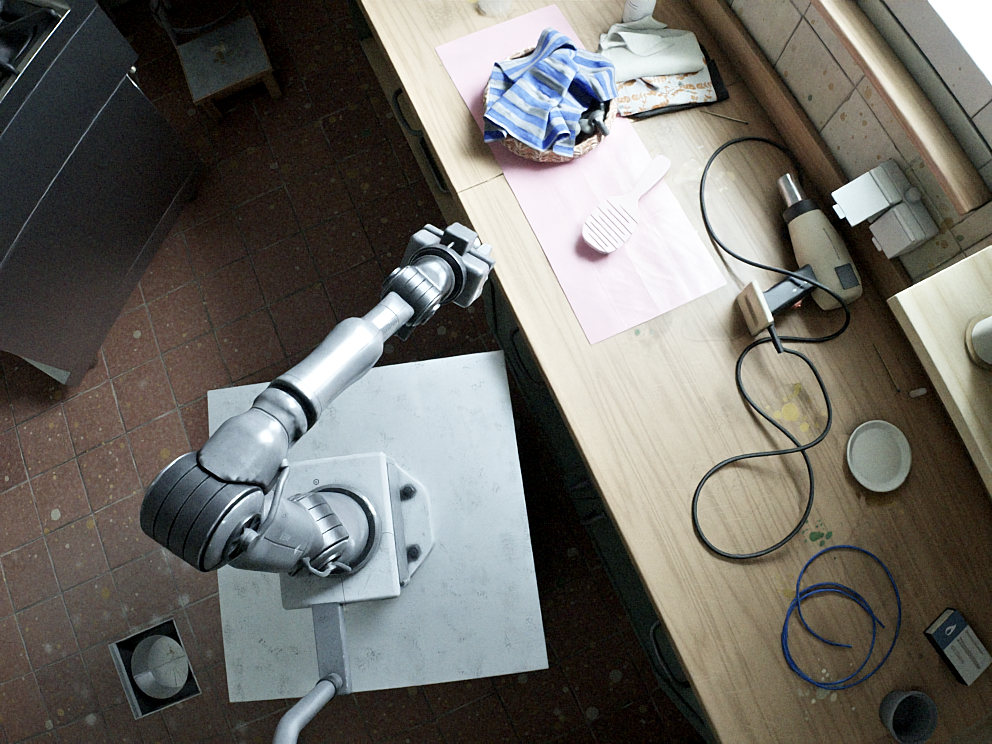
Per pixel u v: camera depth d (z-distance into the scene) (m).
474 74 1.106
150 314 1.964
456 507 1.019
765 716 0.866
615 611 1.749
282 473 0.442
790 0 0.921
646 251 1.026
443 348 1.926
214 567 0.404
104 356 1.937
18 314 1.470
